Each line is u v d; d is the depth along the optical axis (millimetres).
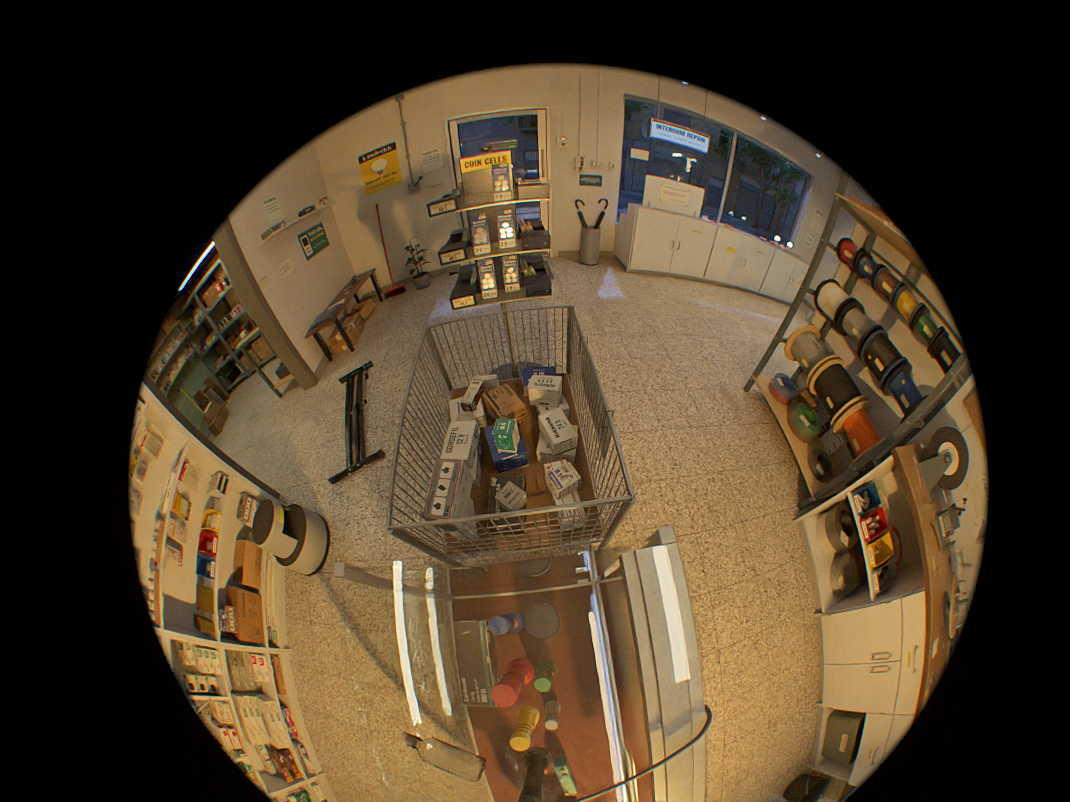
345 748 725
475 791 725
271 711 532
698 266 2253
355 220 1436
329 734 747
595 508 819
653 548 331
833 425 1069
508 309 1138
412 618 1125
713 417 1587
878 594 636
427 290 2366
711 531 1293
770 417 1610
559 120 867
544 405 889
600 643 701
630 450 1482
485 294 932
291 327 1331
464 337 1915
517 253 750
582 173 1567
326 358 1927
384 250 1887
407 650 1057
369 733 816
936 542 332
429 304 2206
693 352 1848
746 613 1110
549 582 1212
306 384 1765
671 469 1436
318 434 1584
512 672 382
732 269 2211
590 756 543
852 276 618
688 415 1587
